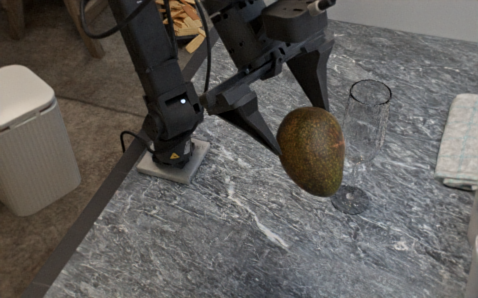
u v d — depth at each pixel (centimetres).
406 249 80.6
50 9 285.0
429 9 115.2
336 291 75.8
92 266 78.8
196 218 84.5
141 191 88.4
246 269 78.2
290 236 82.1
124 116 227.6
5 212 193.1
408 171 91.3
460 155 90.3
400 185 89.2
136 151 95.2
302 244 81.1
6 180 178.9
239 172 91.2
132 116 227.6
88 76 246.4
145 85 81.8
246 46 55.5
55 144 183.0
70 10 241.5
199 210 85.6
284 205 86.2
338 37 118.9
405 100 104.0
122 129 222.1
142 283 76.8
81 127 223.0
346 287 76.3
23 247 182.9
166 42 79.9
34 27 273.4
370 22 121.2
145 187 89.0
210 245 81.0
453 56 113.5
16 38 264.7
